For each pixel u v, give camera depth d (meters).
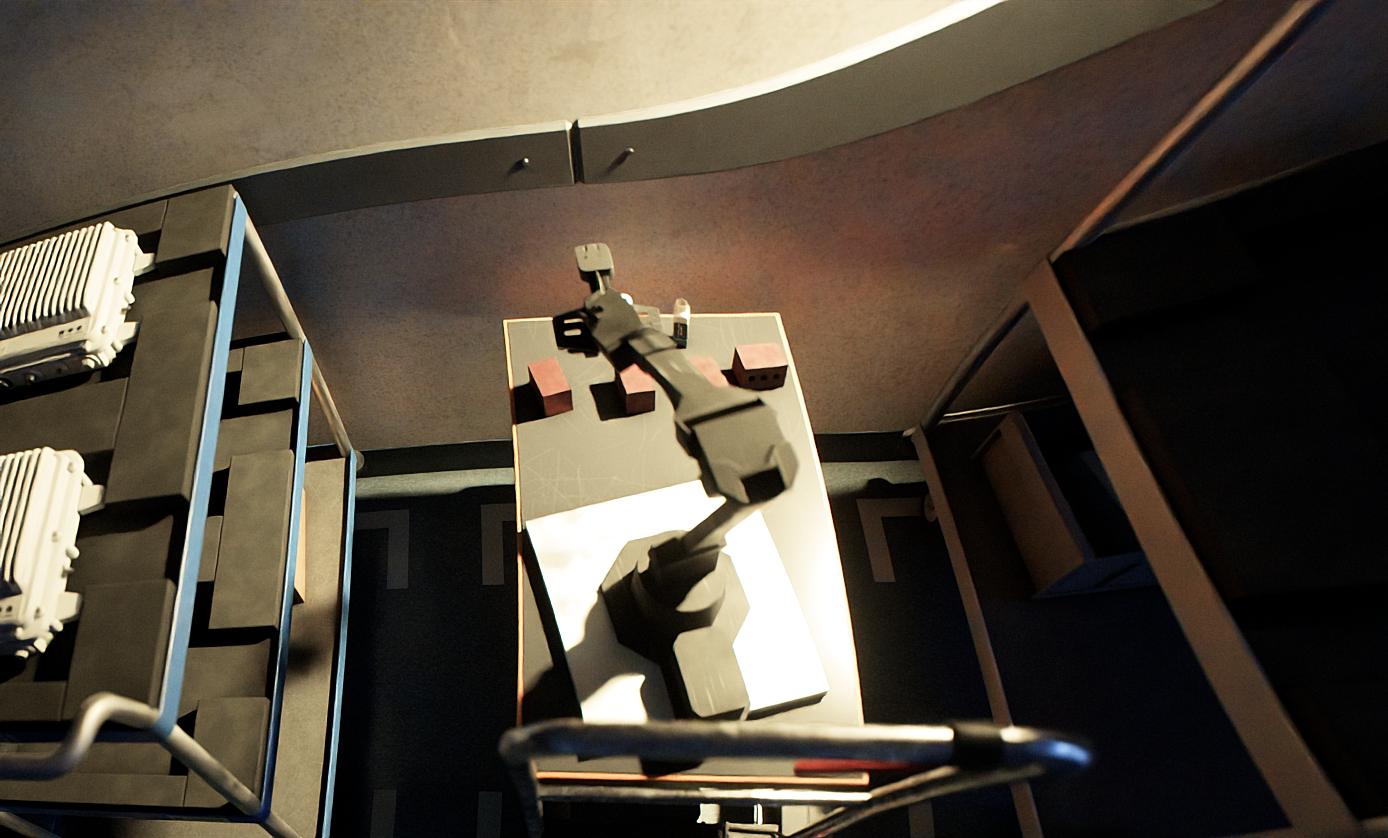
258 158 1.157
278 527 1.316
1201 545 0.745
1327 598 0.706
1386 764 0.643
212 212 1.141
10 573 0.978
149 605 0.945
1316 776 0.665
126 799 1.275
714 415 0.671
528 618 1.148
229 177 1.186
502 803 1.563
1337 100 0.815
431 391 1.607
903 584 1.291
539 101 0.935
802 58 0.804
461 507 1.795
